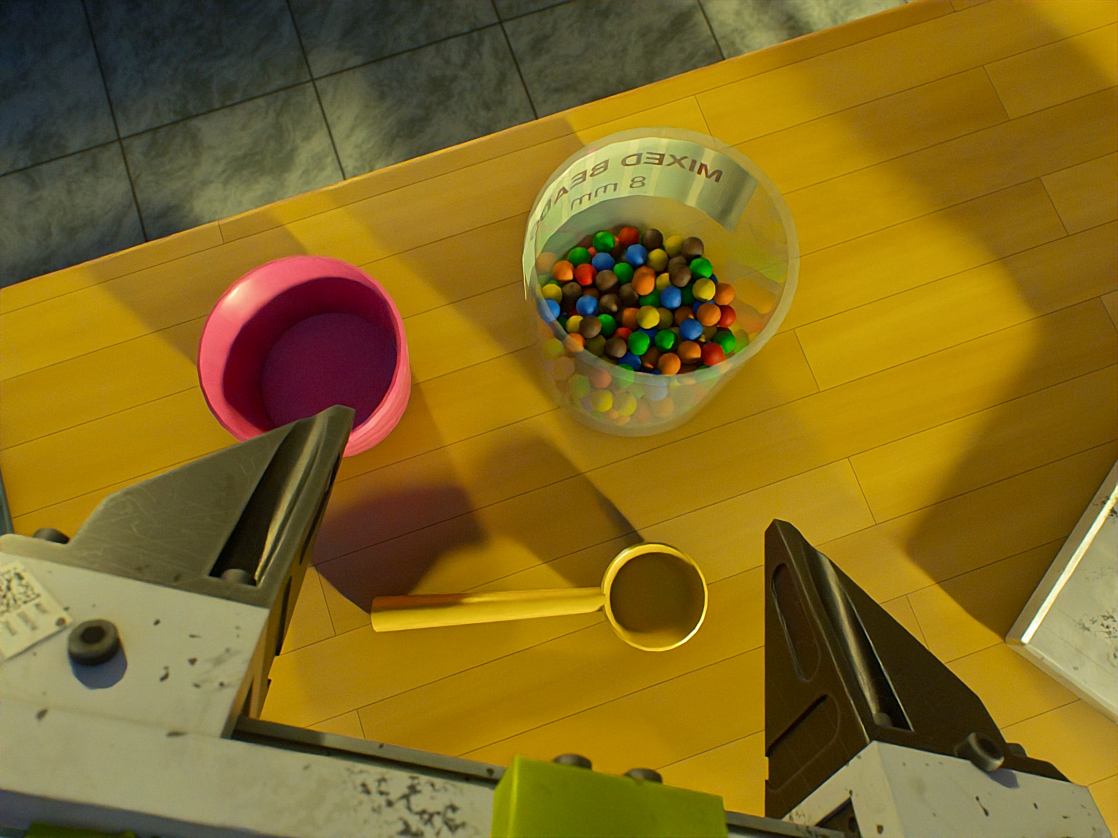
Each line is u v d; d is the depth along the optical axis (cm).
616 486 27.8
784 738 15.4
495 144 30.4
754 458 28.0
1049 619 25.5
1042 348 28.7
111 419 28.4
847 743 13.4
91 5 132.1
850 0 131.4
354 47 130.3
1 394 28.6
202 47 130.4
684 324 25.9
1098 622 25.5
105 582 10.8
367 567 27.3
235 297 25.2
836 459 28.0
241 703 10.9
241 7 131.8
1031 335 28.8
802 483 27.8
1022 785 13.0
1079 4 31.4
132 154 126.8
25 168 126.5
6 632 9.8
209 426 28.3
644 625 26.5
